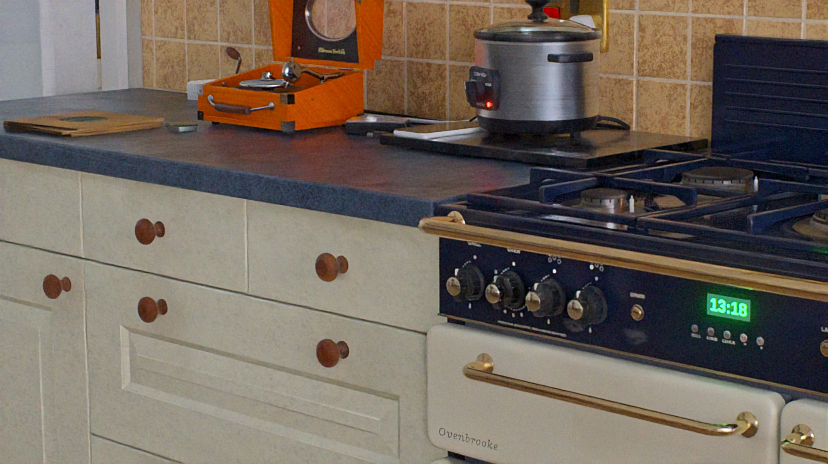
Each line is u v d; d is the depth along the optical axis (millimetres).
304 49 3316
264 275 2733
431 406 2444
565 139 2856
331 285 2635
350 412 2641
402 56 3306
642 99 2950
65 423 3137
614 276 2242
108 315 3013
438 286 2489
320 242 2639
